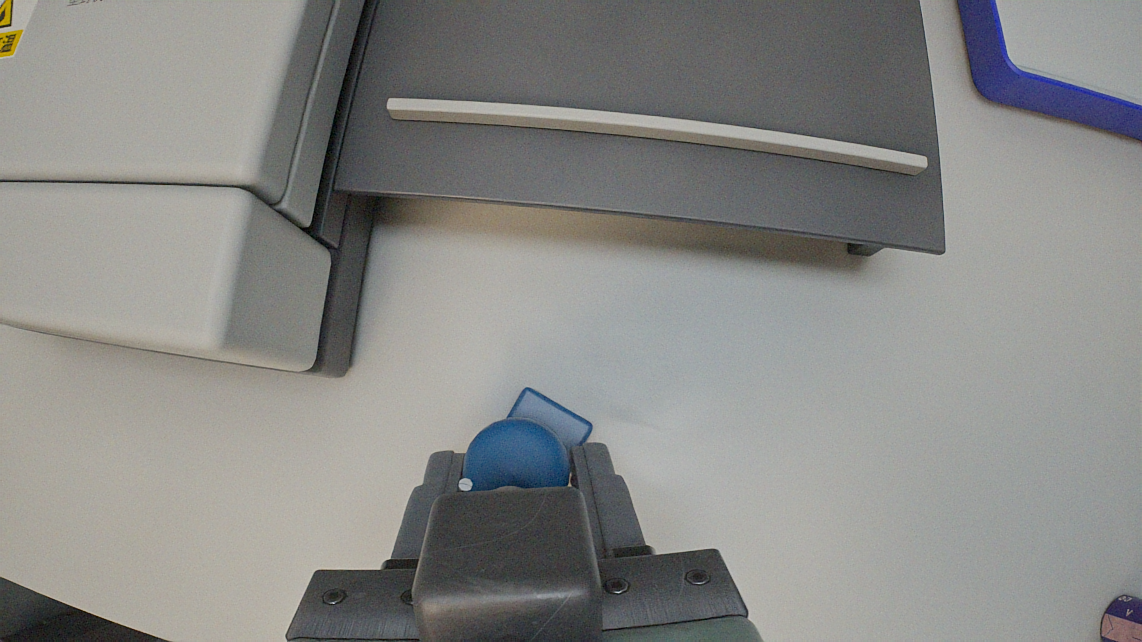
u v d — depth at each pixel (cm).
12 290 13.0
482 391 21.5
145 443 21.4
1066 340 21.2
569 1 19.0
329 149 18.3
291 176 15.5
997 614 19.5
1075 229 22.0
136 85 13.9
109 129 13.7
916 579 19.9
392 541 20.7
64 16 14.5
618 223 22.4
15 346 22.2
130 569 20.6
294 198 15.7
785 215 17.6
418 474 21.1
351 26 17.5
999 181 22.4
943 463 20.6
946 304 21.6
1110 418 20.6
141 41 14.1
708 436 21.1
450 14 19.0
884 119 18.1
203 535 20.8
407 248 22.4
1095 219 22.1
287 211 15.6
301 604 9.7
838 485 20.6
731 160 17.9
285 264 15.6
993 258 21.9
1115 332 21.2
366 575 10.6
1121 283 21.6
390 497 20.9
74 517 20.9
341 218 19.1
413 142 18.2
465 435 21.3
